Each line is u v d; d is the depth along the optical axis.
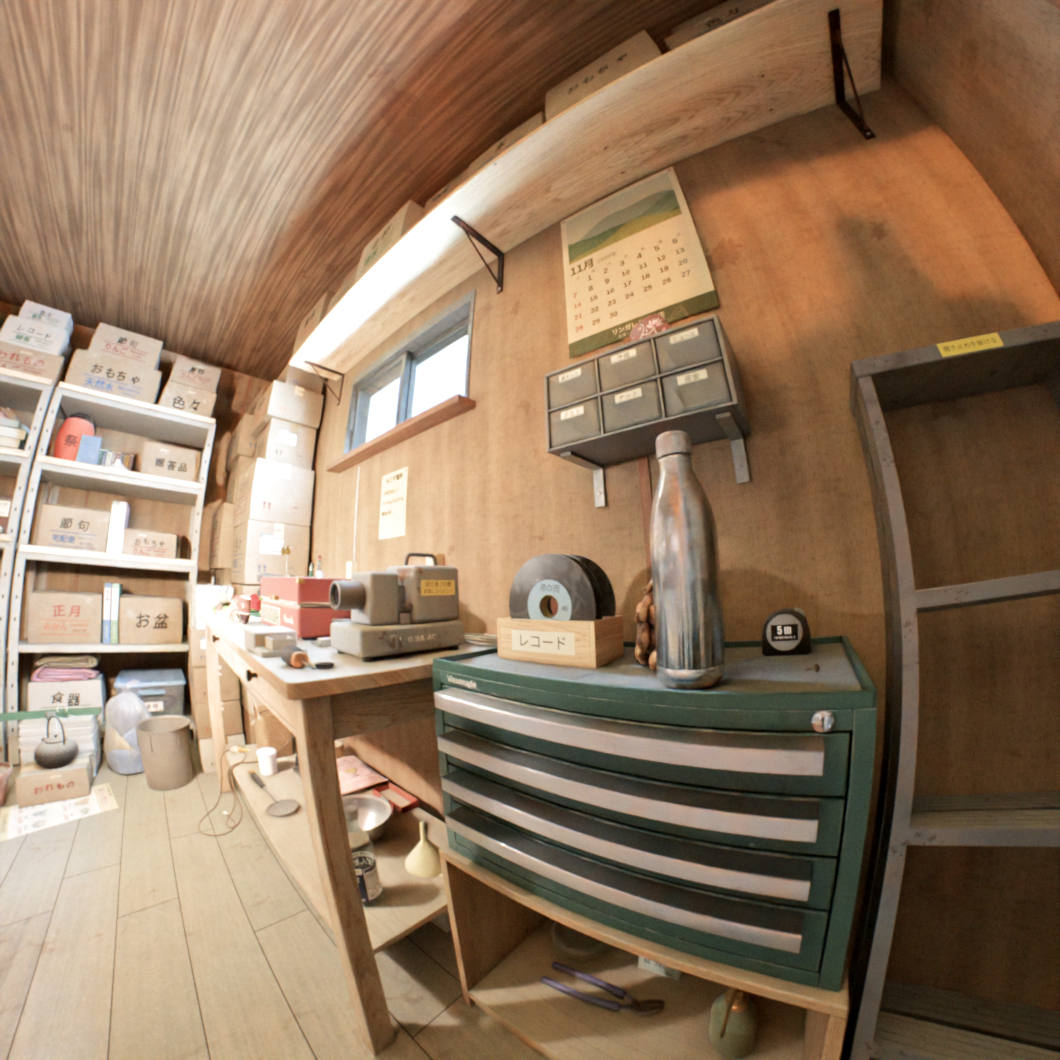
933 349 0.389
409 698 0.605
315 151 0.932
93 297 1.163
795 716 0.292
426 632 0.695
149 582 1.603
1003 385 0.383
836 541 0.551
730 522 0.664
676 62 0.543
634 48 0.592
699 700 0.348
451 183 1.059
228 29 0.479
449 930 0.625
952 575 0.429
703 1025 0.335
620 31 0.663
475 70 0.769
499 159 0.811
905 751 0.293
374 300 1.320
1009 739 0.324
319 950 0.494
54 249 0.840
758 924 0.233
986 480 0.409
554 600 0.694
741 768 0.282
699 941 0.277
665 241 0.809
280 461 1.672
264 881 0.660
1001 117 0.285
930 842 0.236
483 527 1.023
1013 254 0.371
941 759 0.381
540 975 0.474
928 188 0.457
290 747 1.177
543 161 0.826
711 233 0.745
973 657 0.387
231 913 0.519
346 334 1.500
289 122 0.798
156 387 1.483
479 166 0.908
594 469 0.836
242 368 2.173
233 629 0.817
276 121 0.779
